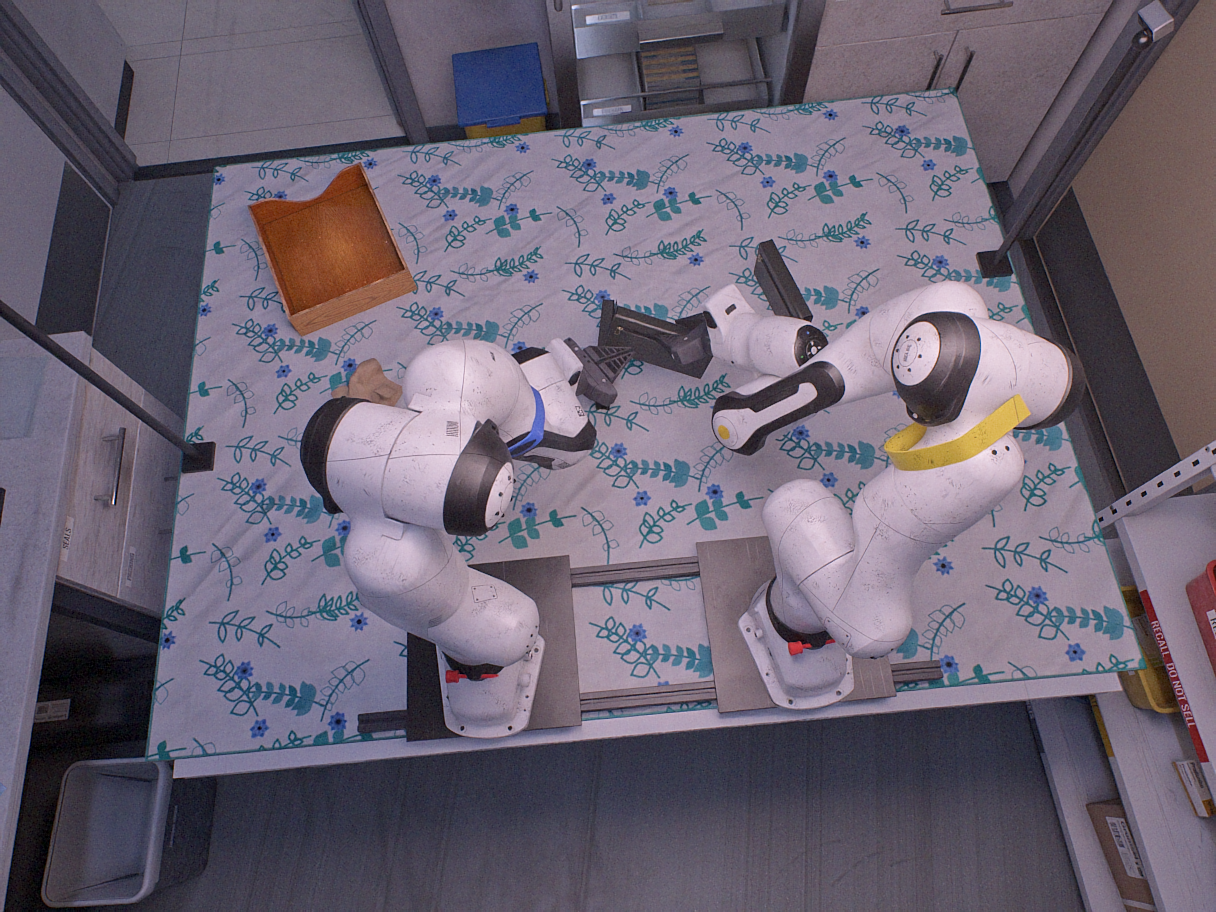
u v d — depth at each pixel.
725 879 2.011
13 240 2.367
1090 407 2.416
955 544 1.479
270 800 2.135
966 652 1.408
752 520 1.516
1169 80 1.973
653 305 1.700
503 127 2.472
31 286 2.421
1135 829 1.635
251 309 1.750
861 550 0.989
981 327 0.854
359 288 1.673
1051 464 1.525
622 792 2.097
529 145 1.876
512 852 2.058
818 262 1.717
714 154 1.838
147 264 2.800
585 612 1.469
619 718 1.401
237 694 1.448
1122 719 1.699
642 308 1.699
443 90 2.719
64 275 2.577
